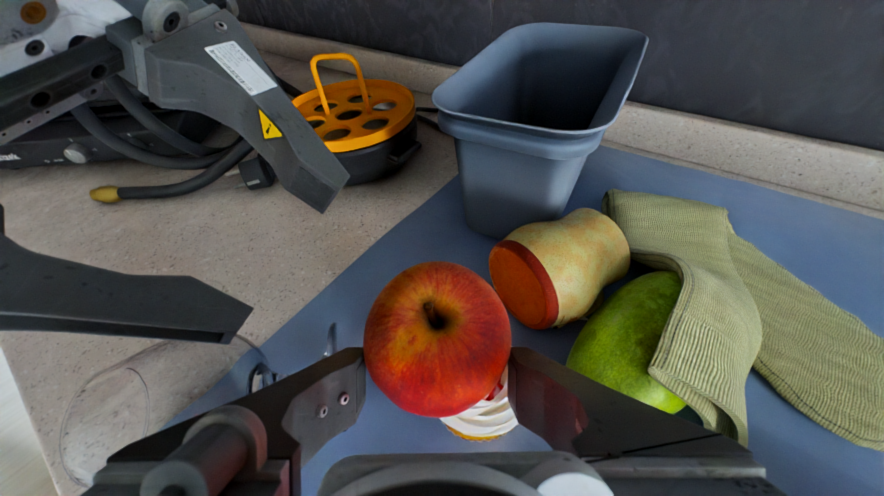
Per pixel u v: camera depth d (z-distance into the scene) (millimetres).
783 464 199
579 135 206
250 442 72
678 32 349
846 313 251
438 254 329
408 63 565
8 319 90
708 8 325
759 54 324
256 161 402
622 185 381
